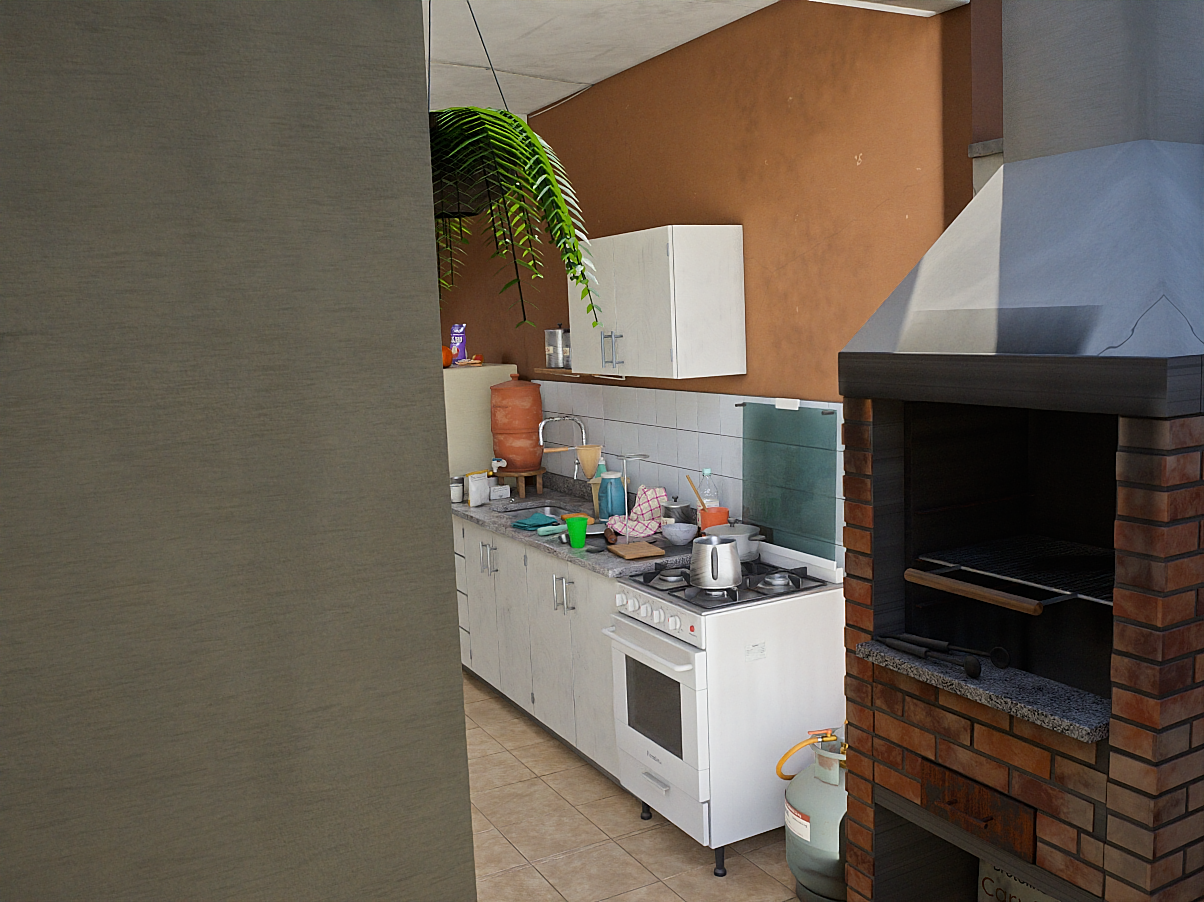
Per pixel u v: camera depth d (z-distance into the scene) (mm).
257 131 652
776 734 3268
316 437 687
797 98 3382
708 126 3830
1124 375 1787
